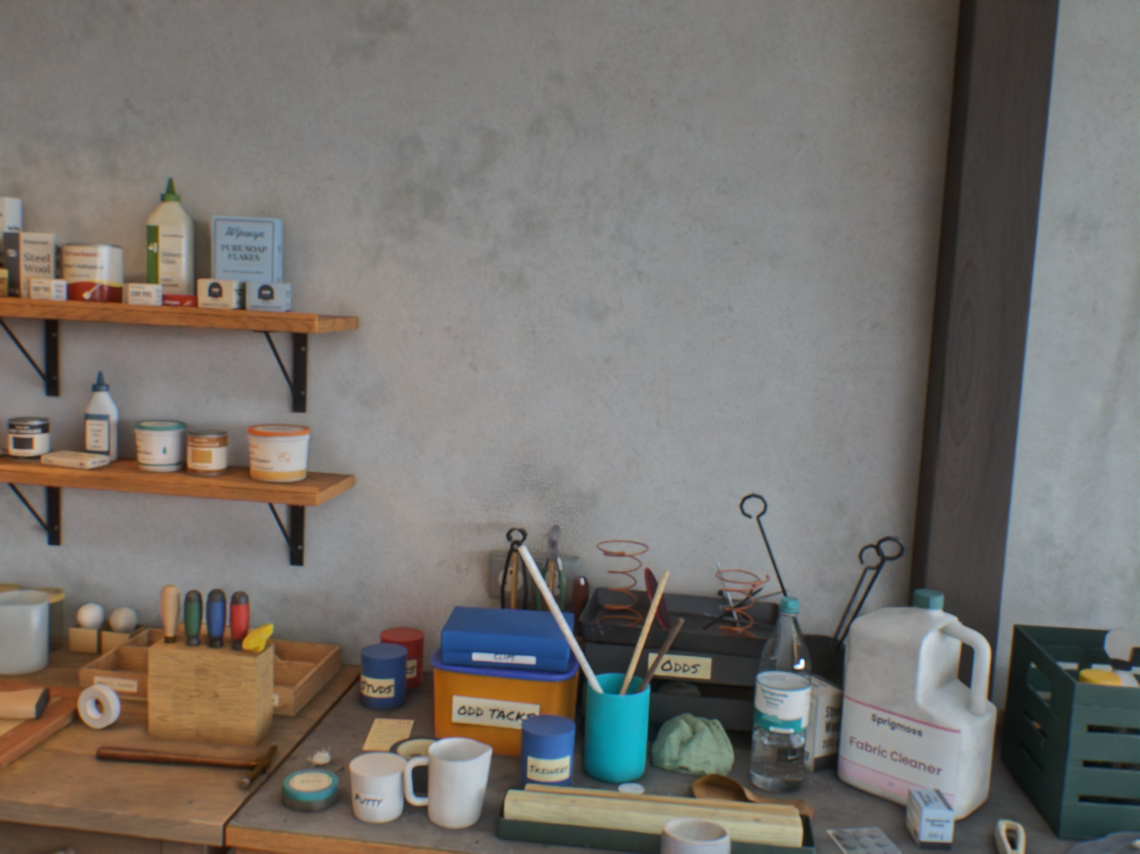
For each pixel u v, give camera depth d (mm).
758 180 2109
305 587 2321
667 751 1888
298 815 1671
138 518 2351
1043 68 1892
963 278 1949
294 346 2256
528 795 1651
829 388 2138
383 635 2206
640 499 2210
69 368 2331
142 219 2272
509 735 1910
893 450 2136
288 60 2196
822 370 2136
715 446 2179
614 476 2211
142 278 2287
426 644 2302
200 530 2336
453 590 2281
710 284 2143
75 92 2259
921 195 2075
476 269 2197
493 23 2137
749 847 1588
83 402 2336
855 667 1838
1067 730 1696
